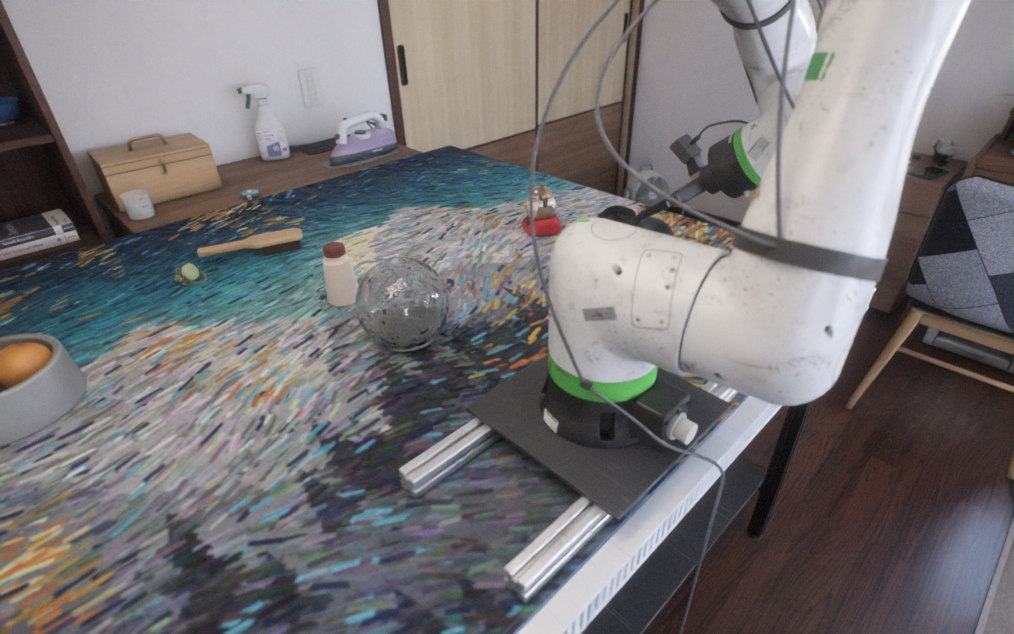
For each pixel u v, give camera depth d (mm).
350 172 1745
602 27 2970
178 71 1667
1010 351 1640
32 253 1361
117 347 932
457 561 593
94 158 1485
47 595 570
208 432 761
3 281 1132
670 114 3209
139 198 1521
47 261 1204
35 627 543
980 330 1664
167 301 1054
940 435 1858
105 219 1679
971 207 1494
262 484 684
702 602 1400
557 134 3040
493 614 545
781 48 772
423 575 580
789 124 489
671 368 564
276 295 1065
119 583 579
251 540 619
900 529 1564
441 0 2201
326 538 619
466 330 955
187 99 1711
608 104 3255
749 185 915
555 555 563
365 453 724
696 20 2895
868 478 1715
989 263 1524
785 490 1683
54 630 540
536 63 2683
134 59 1582
